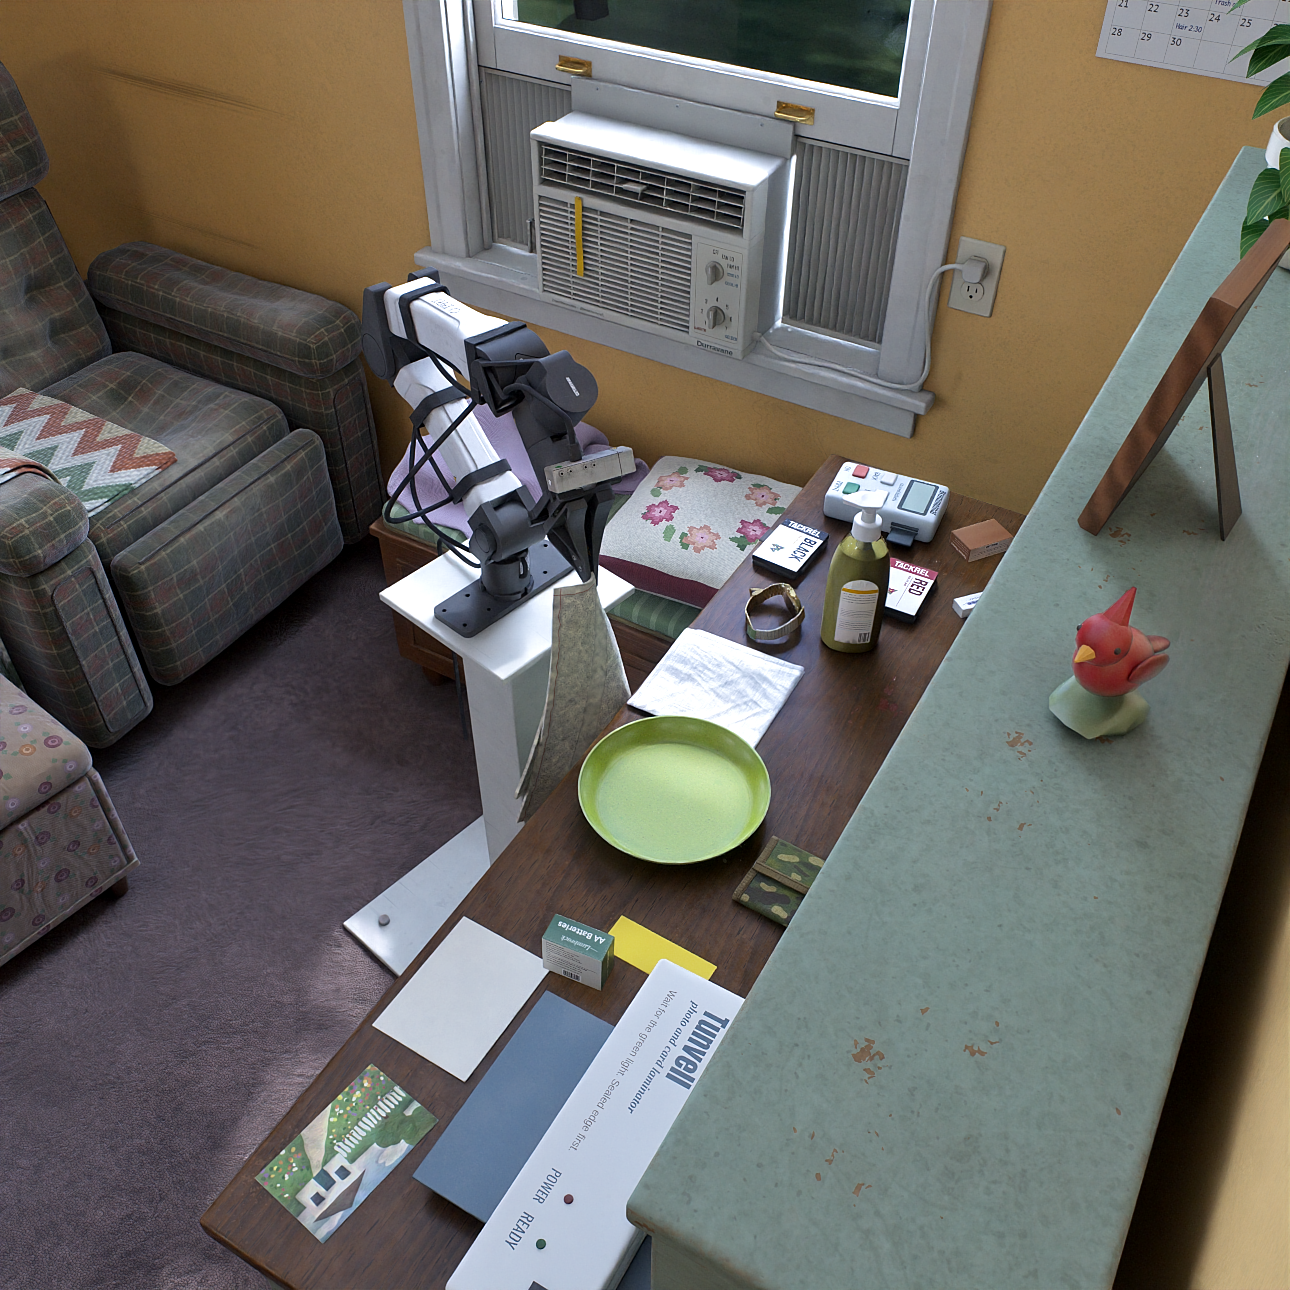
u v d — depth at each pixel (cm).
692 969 118.9
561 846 129.7
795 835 131.0
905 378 198.5
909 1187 50.3
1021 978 57.4
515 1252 93.3
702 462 214.2
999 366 190.6
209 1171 180.3
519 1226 94.7
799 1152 51.3
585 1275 92.2
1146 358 98.7
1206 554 80.5
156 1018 198.2
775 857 127.0
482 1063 111.8
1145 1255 62.2
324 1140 106.3
